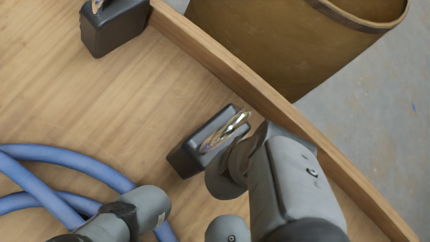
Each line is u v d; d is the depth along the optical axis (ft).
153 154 0.947
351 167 0.843
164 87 1.015
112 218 0.466
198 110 0.994
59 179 0.916
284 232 0.172
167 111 0.990
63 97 0.994
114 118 0.979
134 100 0.998
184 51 1.051
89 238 0.413
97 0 0.820
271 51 2.229
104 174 0.882
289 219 0.184
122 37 1.005
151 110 0.990
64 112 0.980
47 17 1.081
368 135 3.615
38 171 0.921
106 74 1.022
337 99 3.770
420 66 4.044
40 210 0.885
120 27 0.938
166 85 1.017
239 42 2.420
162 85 1.017
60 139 0.953
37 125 0.964
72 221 0.801
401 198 3.311
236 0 2.198
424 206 3.249
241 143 0.401
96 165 0.890
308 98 3.759
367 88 3.845
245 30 2.283
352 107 3.741
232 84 0.992
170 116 0.986
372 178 3.418
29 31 1.063
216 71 1.005
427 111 3.769
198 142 0.769
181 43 1.030
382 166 3.471
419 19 4.403
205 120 0.985
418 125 3.683
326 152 0.862
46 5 1.096
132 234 0.482
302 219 0.177
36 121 0.968
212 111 0.995
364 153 3.532
